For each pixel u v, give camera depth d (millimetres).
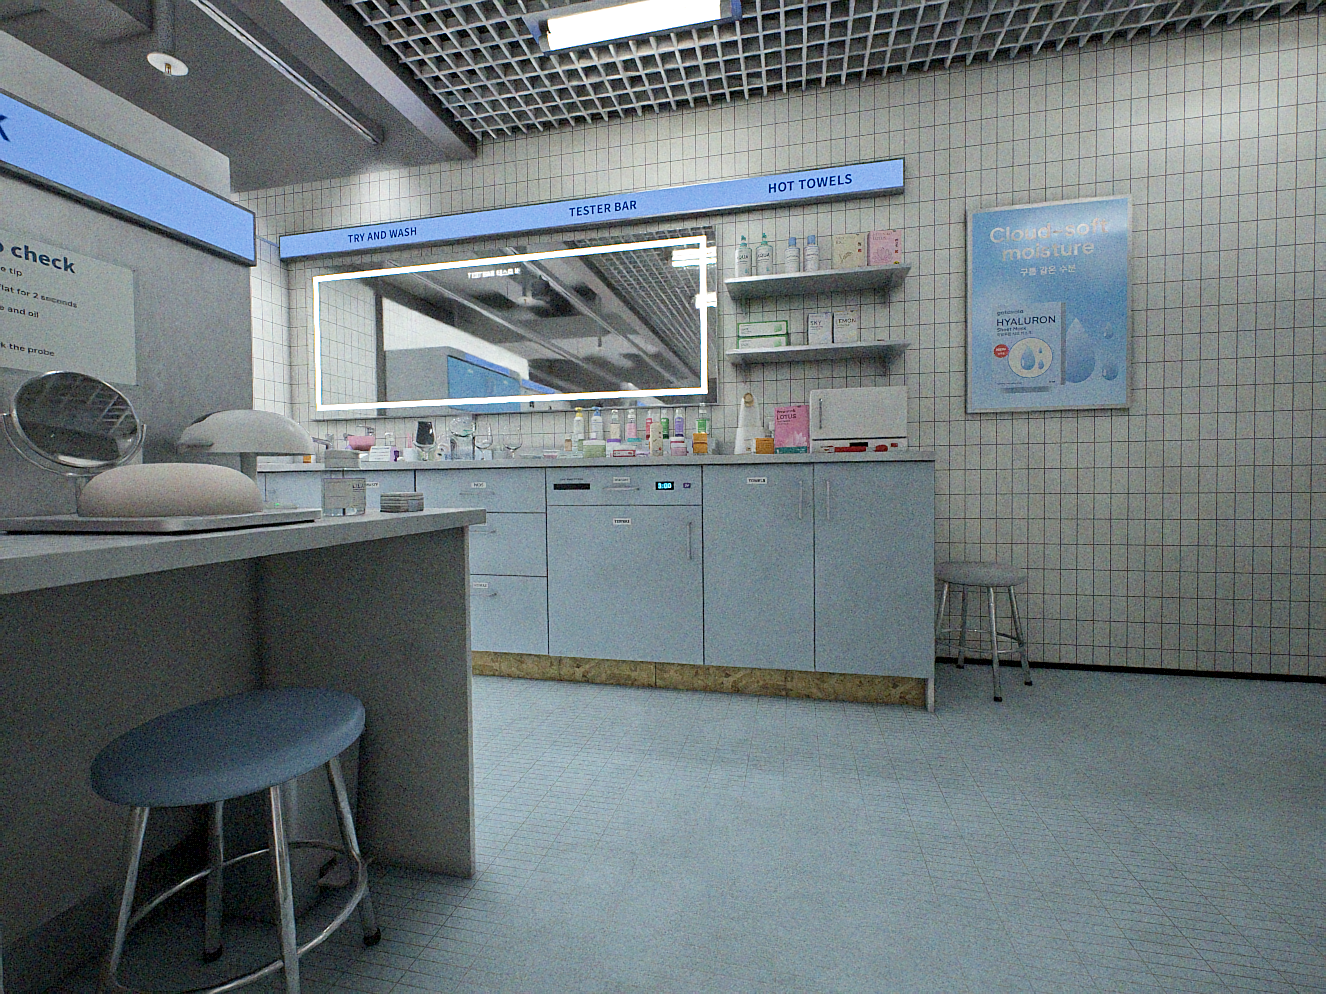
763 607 2120
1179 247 2314
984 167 2461
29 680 919
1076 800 1463
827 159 2601
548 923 1078
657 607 2208
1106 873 1195
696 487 2163
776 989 933
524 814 1430
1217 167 2280
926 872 1204
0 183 899
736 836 1333
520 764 1682
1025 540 2464
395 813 1243
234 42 3290
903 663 2018
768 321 2521
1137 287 2350
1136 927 1052
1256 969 960
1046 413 2434
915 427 2548
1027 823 1369
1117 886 1157
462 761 1204
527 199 2923
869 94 2555
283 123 3232
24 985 921
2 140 886
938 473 2533
